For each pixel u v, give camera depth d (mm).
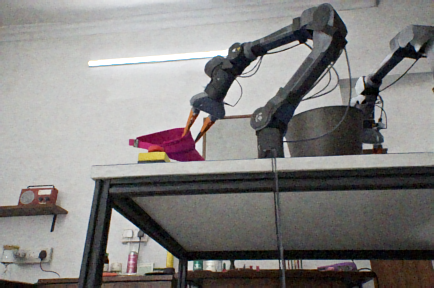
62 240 2325
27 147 2662
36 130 2716
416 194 937
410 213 1089
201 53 2778
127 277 1858
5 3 2902
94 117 2699
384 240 1419
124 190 832
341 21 905
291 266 2077
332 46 872
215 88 1087
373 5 2786
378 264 2836
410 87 3717
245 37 2836
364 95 1299
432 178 769
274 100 898
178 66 2803
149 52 2900
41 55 3033
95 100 2765
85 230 2333
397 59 1147
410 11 2728
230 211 1094
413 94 3679
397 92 3712
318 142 1148
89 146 2597
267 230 1304
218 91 1087
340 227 1251
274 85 2612
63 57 2993
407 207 1036
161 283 1827
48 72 2944
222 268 1965
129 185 845
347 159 795
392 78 2558
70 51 3012
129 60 2844
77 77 2884
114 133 2617
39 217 2414
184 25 2960
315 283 1660
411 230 1272
